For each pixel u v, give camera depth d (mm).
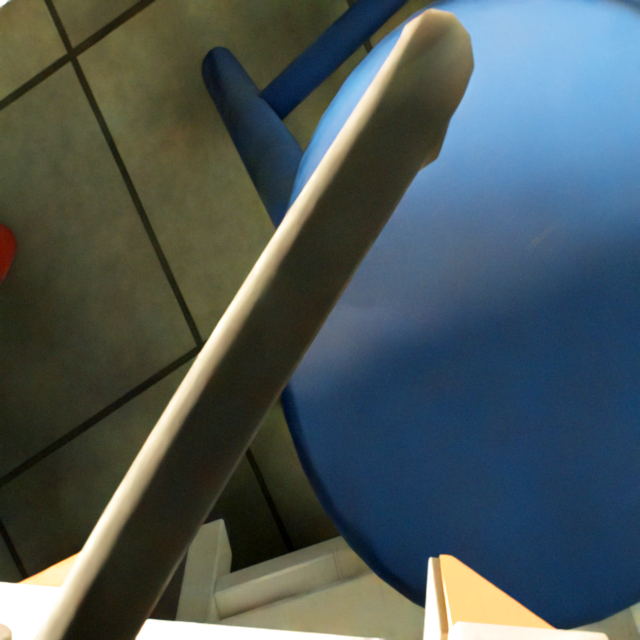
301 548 1192
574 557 721
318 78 953
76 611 108
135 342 1157
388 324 698
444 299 696
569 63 671
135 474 110
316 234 112
